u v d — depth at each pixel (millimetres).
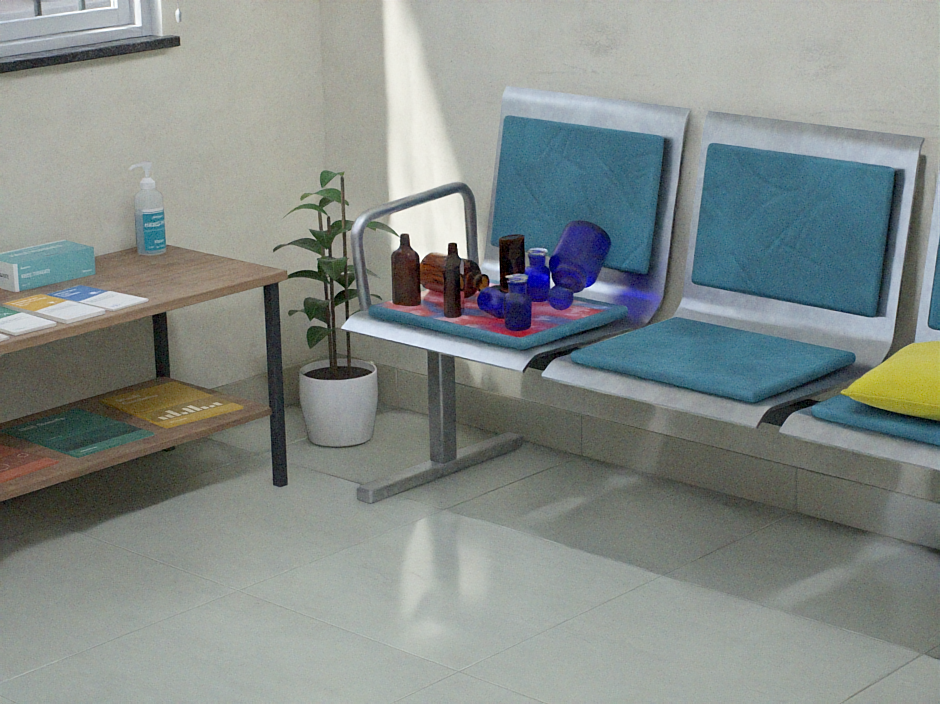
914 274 4363
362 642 4065
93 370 5030
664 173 4654
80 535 4638
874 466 4532
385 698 3828
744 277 4484
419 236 5297
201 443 5221
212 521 4704
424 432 5270
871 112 4349
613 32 4751
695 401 4094
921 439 3798
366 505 4781
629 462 4980
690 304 4614
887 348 4292
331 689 3869
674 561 4427
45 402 4943
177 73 5063
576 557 4458
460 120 5120
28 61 4711
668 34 4650
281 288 5428
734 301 4542
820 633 4062
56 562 4489
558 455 5083
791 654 3973
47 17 4853
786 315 4457
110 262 4887
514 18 4936
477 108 5074
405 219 5317
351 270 5178
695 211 4603
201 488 4911
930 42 4224
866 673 3888
